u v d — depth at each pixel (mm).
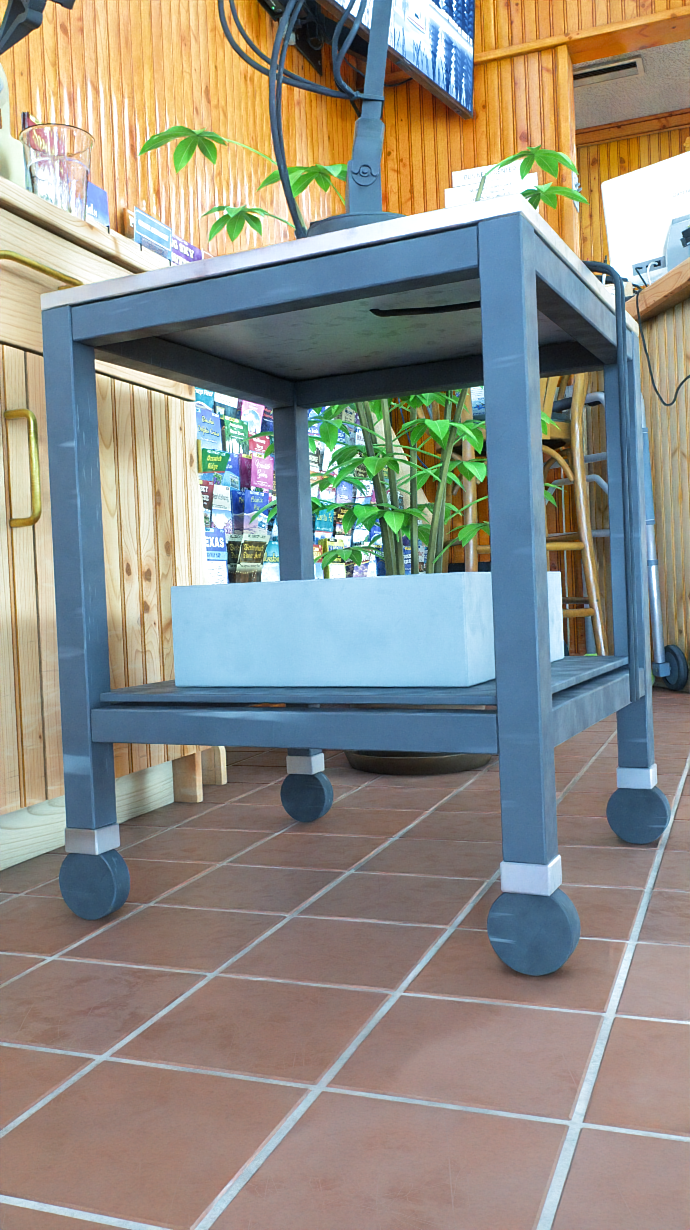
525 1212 515
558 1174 549
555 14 3380
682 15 3235
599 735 2095
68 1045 732
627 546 992
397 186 3608
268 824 1411
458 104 3345
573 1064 671
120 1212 529
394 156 3608
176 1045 725
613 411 1207
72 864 1024
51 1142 601
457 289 998
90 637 1007
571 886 1063
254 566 1921
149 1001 806
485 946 897
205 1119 620
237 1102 639
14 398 1181
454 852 1220
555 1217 510
